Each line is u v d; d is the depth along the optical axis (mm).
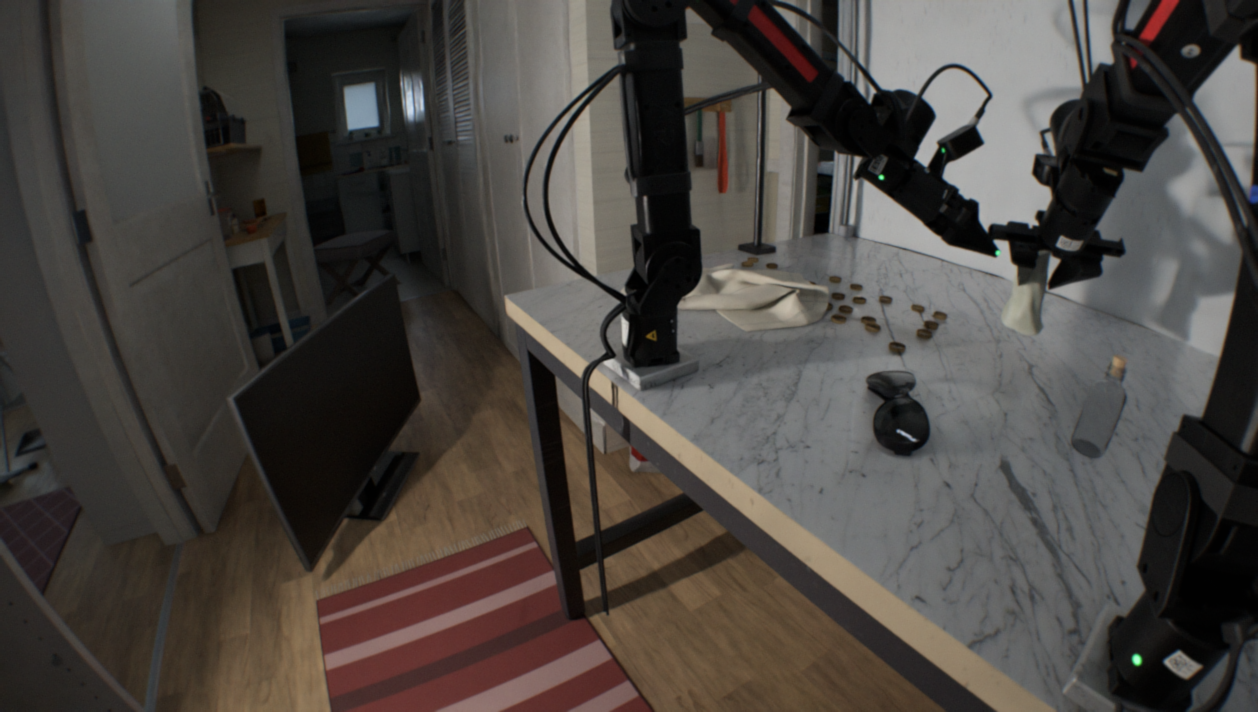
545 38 1409
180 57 1325
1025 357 581
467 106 2324
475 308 3079
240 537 1318
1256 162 126
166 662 863
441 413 2045
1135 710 148
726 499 425
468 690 957
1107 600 242
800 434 456
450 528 1441
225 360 1679
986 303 773
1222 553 134
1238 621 123
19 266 815
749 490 394
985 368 558
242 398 963
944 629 254
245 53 2237
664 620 1153
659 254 502
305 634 1041
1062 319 706
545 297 820
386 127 5057
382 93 4887
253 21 2186
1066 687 193
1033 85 743
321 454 1277
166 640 921
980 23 782
